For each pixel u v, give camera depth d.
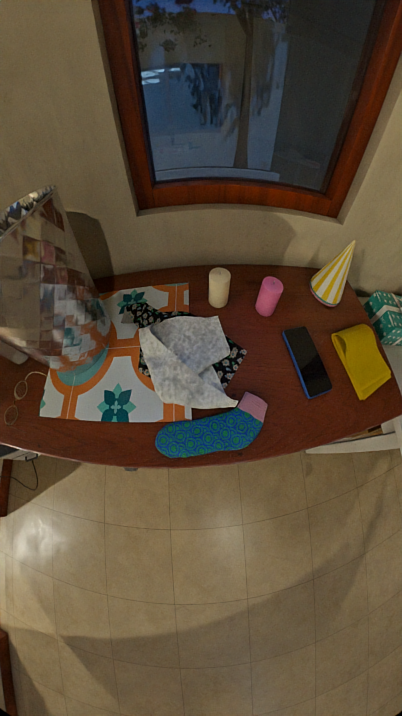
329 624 0.440
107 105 0.170
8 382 0.329
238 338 0.381
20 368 0.349
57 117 0.158
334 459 0.945
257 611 0.556
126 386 0.331
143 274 0.482
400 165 0.207
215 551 0.748
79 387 0.328
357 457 0.929
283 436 0.289
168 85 1.586
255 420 0.290
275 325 0.397
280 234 0.421
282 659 0.372
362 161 0.249
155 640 0.465
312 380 0.324
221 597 0.613
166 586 0.644
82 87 0.135
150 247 0.438
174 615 0.556
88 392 0.324
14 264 0.131
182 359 0.330
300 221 0.385
